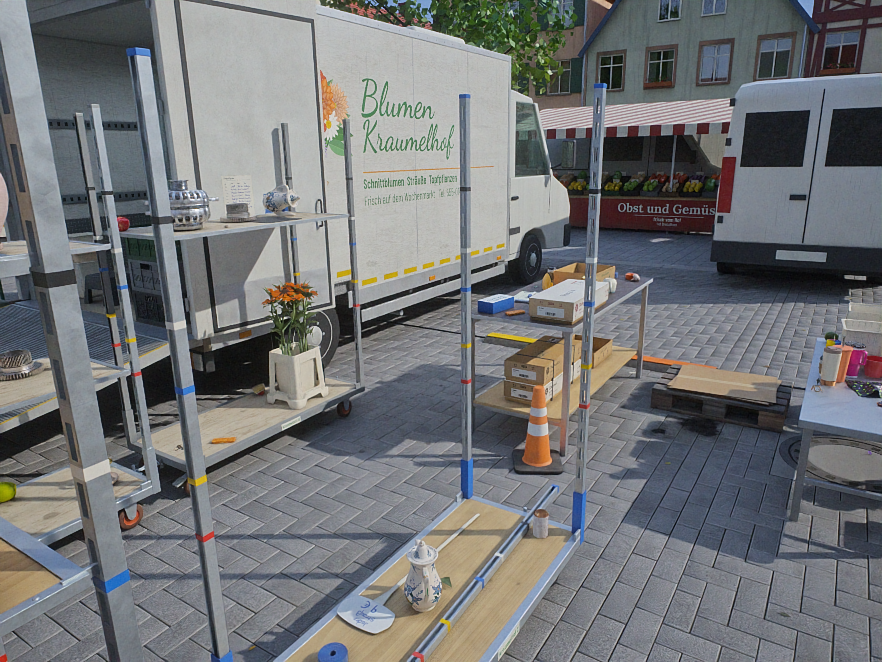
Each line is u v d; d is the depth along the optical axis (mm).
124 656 827
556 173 15072
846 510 2993
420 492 3217
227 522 2978
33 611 725
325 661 1841
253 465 3530
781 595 2429
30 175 655
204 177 3694
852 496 3113
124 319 2729
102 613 817
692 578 2533
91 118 2498
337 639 1972
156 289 4139
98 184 5363
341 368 5133
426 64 5544
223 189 3797
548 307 3434
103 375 2702
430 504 3104
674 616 2327
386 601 2137
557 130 13029
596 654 2159
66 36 4922
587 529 2876
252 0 3741
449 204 6175
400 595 2165
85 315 4533
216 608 1630
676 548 2729
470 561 2340
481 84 6377
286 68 3986
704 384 4182
